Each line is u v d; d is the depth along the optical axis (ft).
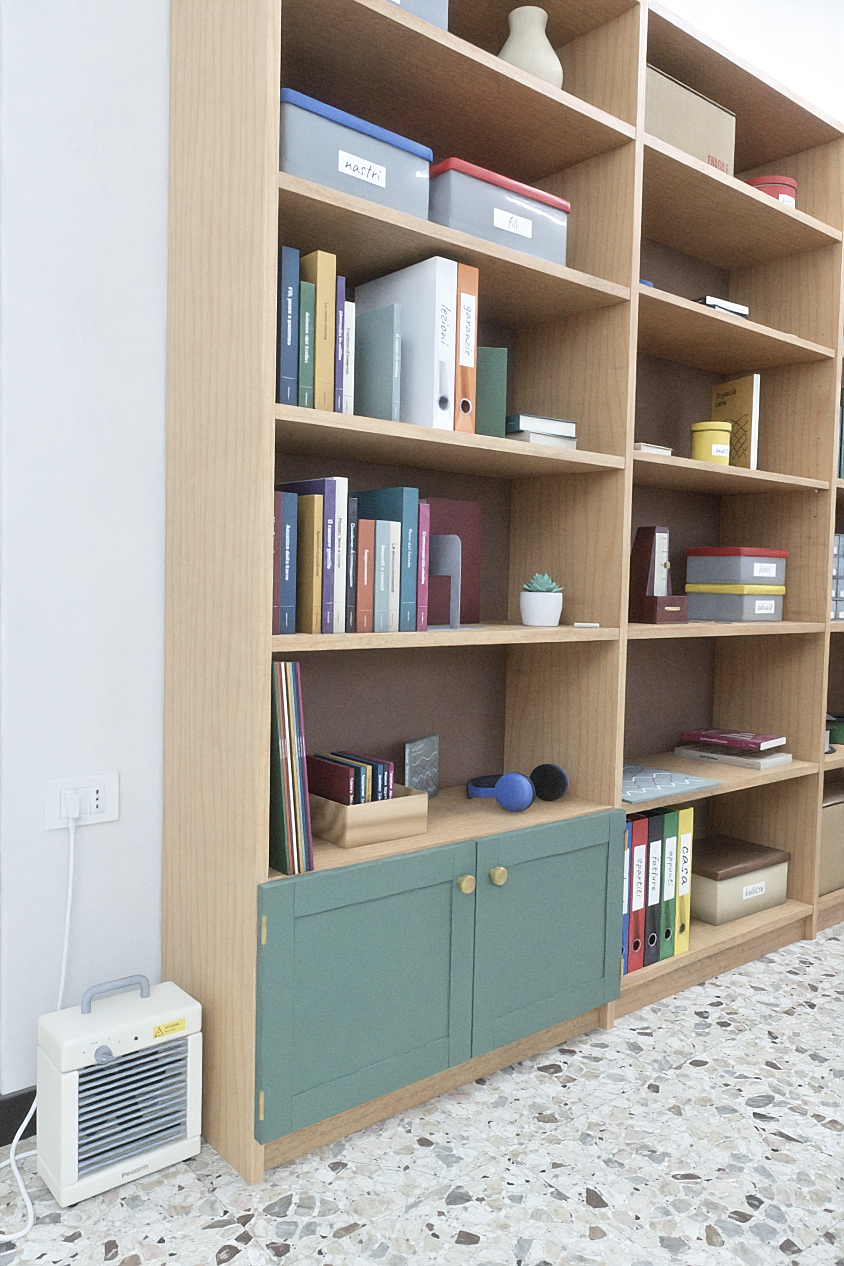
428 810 5.906
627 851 6.314
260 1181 4.565
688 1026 6.285
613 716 6.119
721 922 7.347
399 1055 4.984
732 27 8.304
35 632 4.814
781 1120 5.203
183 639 5.013
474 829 5.482
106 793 5.063
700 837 8.535
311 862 4.636
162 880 5.259
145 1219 4.289
